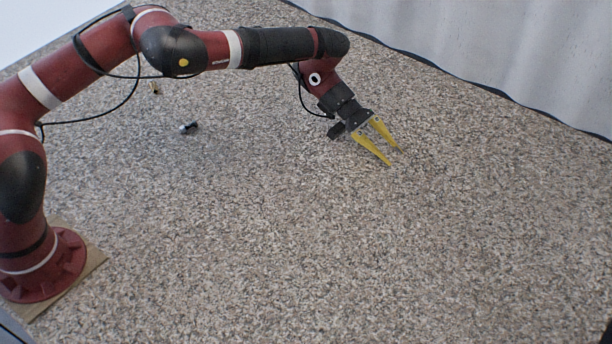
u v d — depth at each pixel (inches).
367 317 48.12
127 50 49.20
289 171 58.96
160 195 57.42
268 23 76.01
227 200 56.73
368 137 61.76
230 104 65.88
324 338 47.03
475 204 55.46
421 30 67.48
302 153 60.54
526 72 60.95
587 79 56.70
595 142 60.26
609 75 55.01
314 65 55.17
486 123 62.59
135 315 48.91
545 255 51.51
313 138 61.92
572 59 56.76
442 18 63.89
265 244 53.20
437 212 54.98
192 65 45.02
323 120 63.69
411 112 64.08
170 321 48.44
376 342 46.67
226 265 51.86
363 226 54.18
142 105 66.25
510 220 54.11
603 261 50.92
